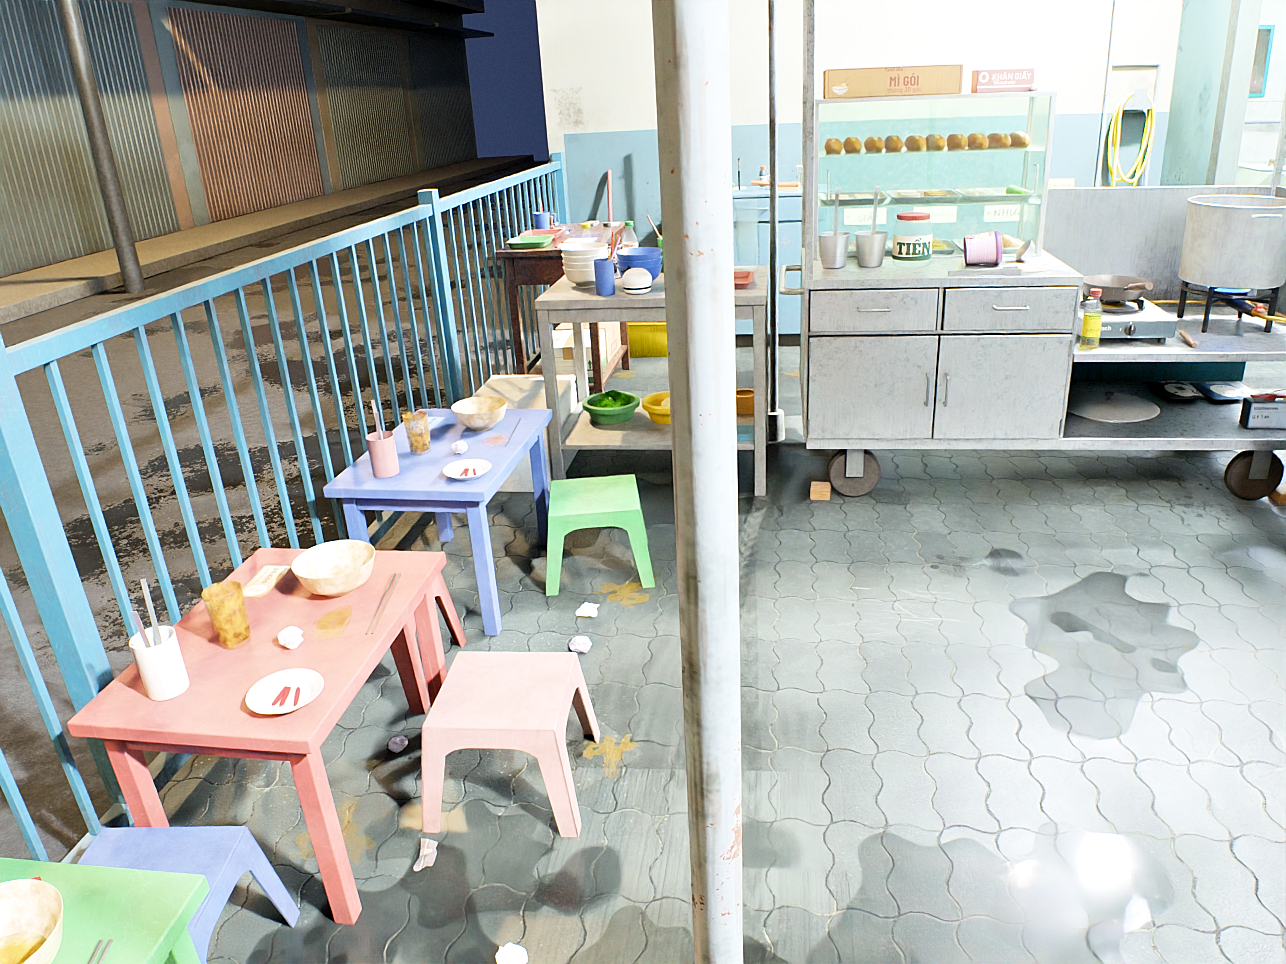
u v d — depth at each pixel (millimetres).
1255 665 2235
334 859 1599
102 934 1106
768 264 5037
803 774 1984
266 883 1600
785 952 1568
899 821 1838
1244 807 1801
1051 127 2984
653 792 1958
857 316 2965
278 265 2365
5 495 1546
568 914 1669
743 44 5020
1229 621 2423
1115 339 3046
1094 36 4757
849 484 3269
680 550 485
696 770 536
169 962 1175
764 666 2366
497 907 1692
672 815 1892
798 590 2713
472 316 3928
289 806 1967
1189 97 4587
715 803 541
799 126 5151
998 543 2914
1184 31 4620
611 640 2518
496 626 2556
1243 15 4034
